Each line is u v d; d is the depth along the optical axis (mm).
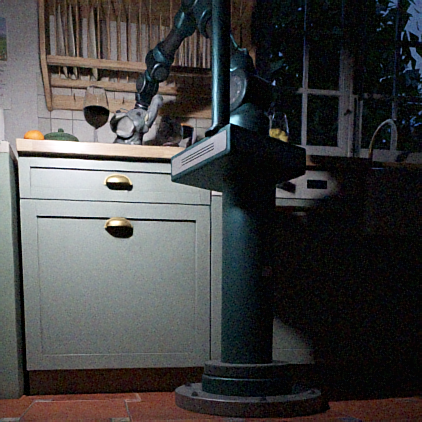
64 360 1623
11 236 1525
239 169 1291
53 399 1575
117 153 1547
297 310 1745
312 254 1729
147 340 1668
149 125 1735
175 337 1683
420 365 1916
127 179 1570
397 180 1701
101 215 1586
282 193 1675
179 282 1663
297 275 1729
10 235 1524
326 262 1741
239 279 1352
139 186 1603
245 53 1351
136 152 1557
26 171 1533
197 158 1279
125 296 1638
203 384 1436
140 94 1780
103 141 2147
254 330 1360
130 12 1900
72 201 1566
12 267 1537
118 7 1892
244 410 1235
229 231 1360
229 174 1333
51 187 1558
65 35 1874
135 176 1597
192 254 1658
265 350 1381
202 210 1638
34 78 2081
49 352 1619
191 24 1559
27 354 1601
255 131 1213
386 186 1697
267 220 1336
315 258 1732
